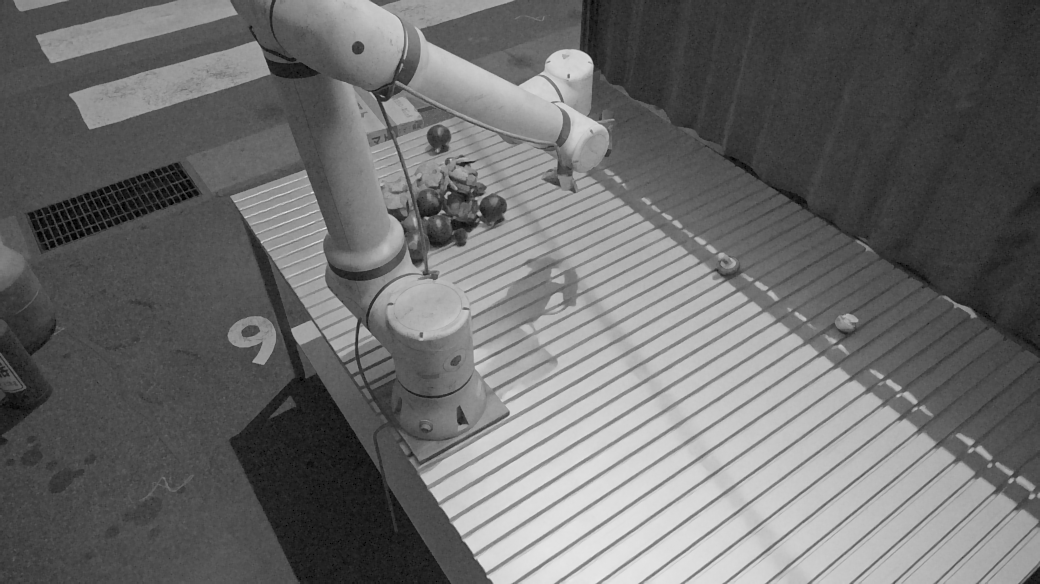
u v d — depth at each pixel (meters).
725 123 2.223
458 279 1.849
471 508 1.407
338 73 0.991
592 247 1.936
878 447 1.492
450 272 1.879
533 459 1.473
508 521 1.377
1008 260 1.660
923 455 1.484
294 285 1.834
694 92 2.262
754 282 1.857
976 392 1.592
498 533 1.360
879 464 1.478
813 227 1.994
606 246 1.939
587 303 1.787
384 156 2.239
